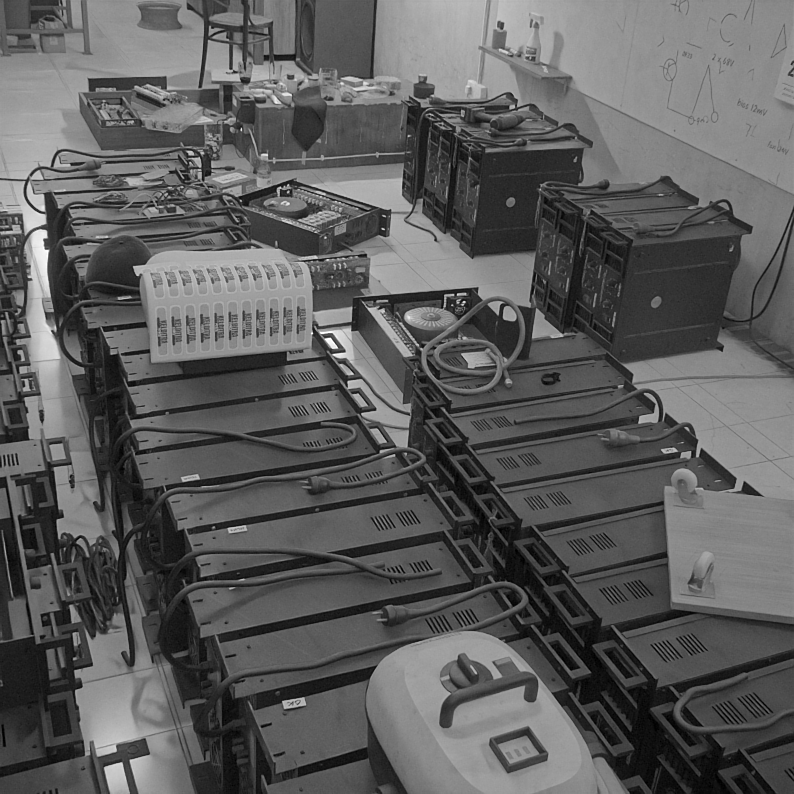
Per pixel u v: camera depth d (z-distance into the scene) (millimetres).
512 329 2813
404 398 3558
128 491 2992
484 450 2441
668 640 1925
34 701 1699
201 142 5943
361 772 1620
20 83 6868
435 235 4948
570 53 5245
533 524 2208
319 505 2212
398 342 3696
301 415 2638
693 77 4430
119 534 2633
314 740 1668
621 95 4905
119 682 2400
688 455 3418
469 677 1472
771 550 2121
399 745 1440
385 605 1975
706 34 4322
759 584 2032
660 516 2264
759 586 2027
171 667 2437
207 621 1888
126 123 5755
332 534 2133
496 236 4747
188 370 2639
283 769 1615
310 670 1800
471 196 4681
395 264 4644
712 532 2168
